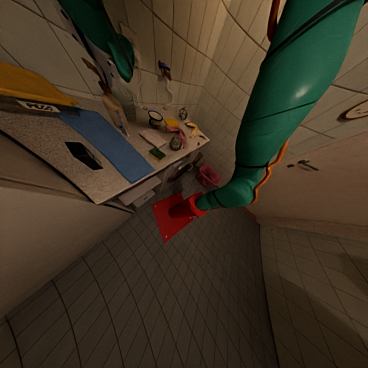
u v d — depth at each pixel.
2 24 0.415
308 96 0.158
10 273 0.388
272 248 1.408
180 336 0.855
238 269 1.215
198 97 1.187
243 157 0.241
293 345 1.029
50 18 0.437
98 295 0.792
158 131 0.665
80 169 0.364
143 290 0.855
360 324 0.954
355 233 1.144
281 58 0.169
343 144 0.849
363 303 0.986
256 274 1.278
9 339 0.698
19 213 0.229
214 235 1.295
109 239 0.909
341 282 1.060
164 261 0.965
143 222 1.051
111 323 0.774
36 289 0.699
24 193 0.202
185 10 0.661
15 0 0.409
